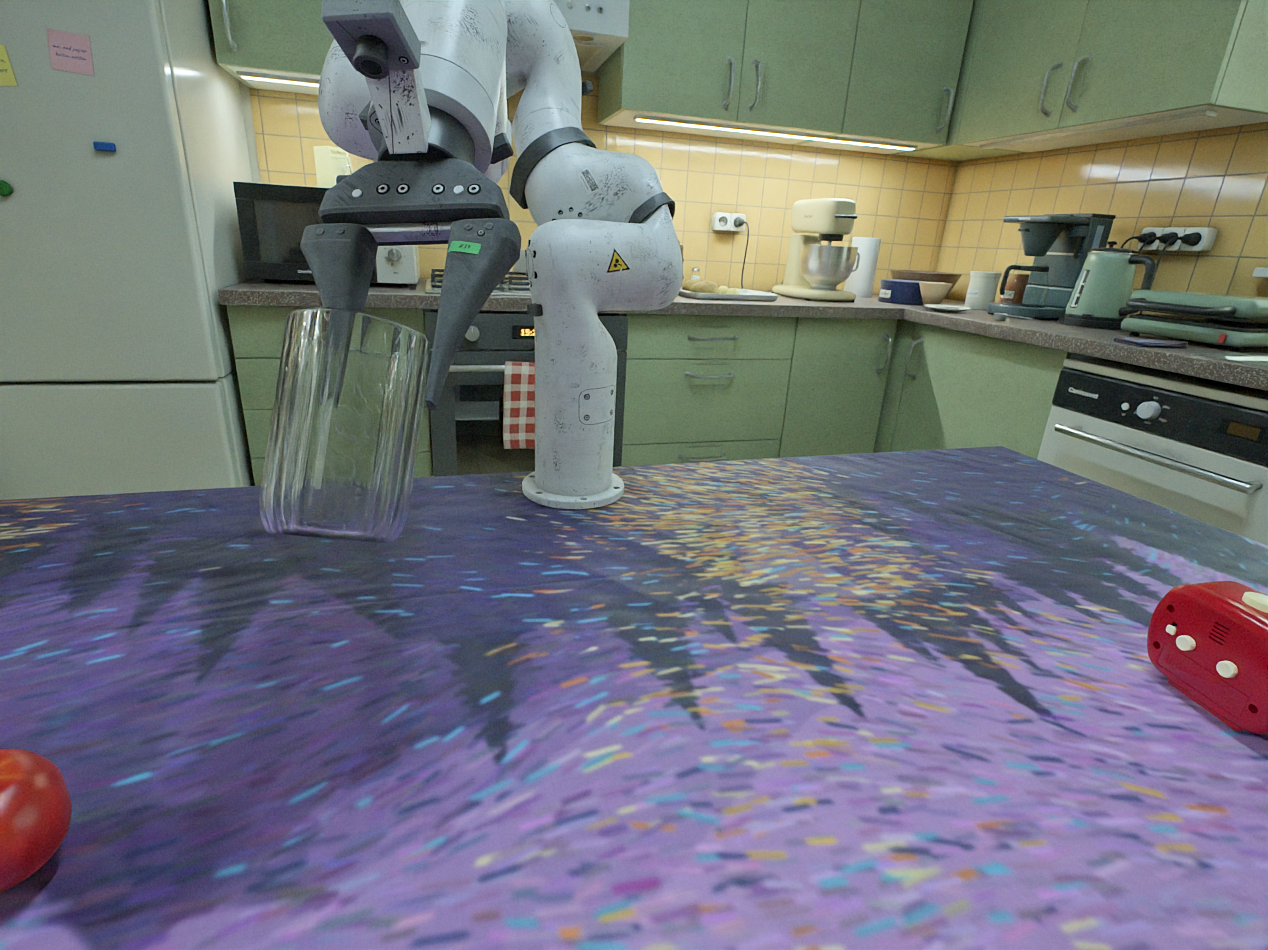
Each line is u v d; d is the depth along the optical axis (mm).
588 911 302
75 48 1377
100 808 340
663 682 461
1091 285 1871
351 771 372
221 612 515
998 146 2251
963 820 362
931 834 352
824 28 2109
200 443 1707
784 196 2595
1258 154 1745
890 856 338
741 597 578
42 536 618
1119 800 381
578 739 405
